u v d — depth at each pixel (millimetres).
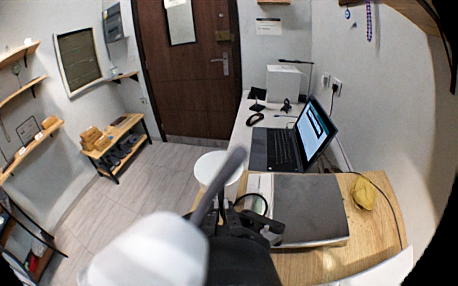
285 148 628
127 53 1497
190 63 1391
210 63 1343
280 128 764
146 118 1927
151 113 1854
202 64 1367
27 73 595
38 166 738
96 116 1491
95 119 1478
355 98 486
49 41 744
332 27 601
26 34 454
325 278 114
